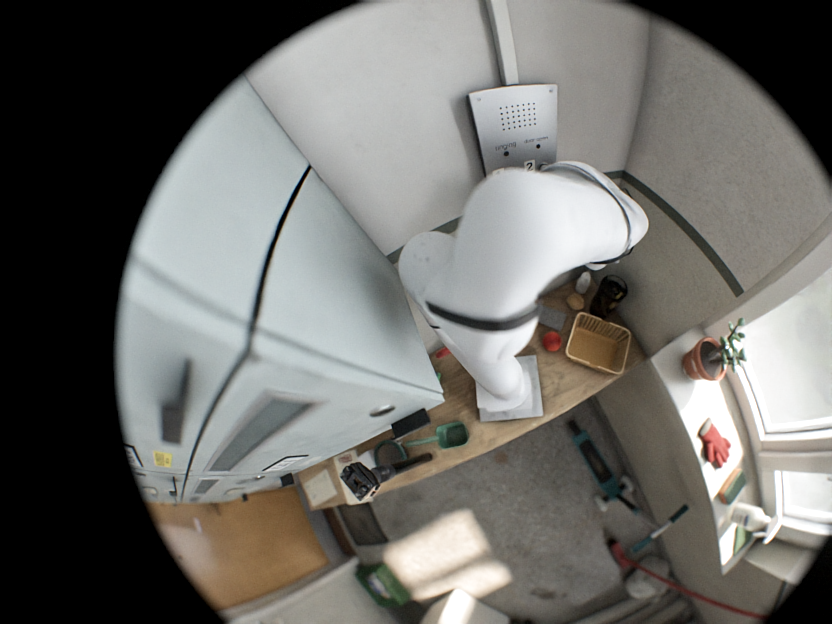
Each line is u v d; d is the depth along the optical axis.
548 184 0.093
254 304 0.055
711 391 0.402
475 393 0.646
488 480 1.286
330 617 0.476
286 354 0.071
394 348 0.195
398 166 0.190
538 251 0.106
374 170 0.179
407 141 0.165
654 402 0.657
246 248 0.051
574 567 1.010
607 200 0.143
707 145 0.117
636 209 0.204
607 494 1.088
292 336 0.076
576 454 1.256
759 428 0.294
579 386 0.609
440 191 0.253
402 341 0.224
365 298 0.177
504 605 0.959
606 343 0.626
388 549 1.193
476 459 1.335
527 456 1.298
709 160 0.135
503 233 0.102
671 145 0.176
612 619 0.660
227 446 0.083
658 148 0.203
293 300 0.083
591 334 0.639
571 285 0.699
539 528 1.146
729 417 0.369
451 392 0.657
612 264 0.557
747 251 0.168
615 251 0.184
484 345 0.163
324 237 0.133
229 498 0.231
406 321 0.271
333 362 0.104
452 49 0.067
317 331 0.097
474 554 1.136
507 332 0.146
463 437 0.613
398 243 0.301
